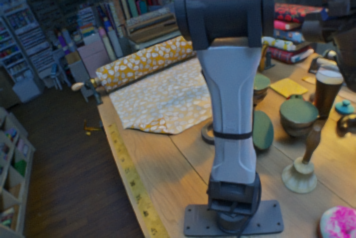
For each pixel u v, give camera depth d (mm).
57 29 5022
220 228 356
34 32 3347
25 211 1541
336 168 403
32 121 2922
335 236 272
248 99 207
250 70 186
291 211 362
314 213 344
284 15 711
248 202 299
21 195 1585
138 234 1242
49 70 3670
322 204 353
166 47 939
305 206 361
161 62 952
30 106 3461
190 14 171
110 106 852
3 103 3540
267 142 474
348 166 397
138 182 508
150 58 918
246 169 262
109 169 1766
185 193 456
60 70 3611
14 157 1871
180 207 430
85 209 1469
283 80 712
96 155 1951
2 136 1713
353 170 386
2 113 1869
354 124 466
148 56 914
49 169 1927
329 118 526
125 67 885
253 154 290
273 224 343
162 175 511
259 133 466
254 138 455
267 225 345
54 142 2300
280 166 451
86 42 2589
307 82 688
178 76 931
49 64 3751
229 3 155
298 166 378
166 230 393
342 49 338
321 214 338
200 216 393
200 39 182
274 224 343
